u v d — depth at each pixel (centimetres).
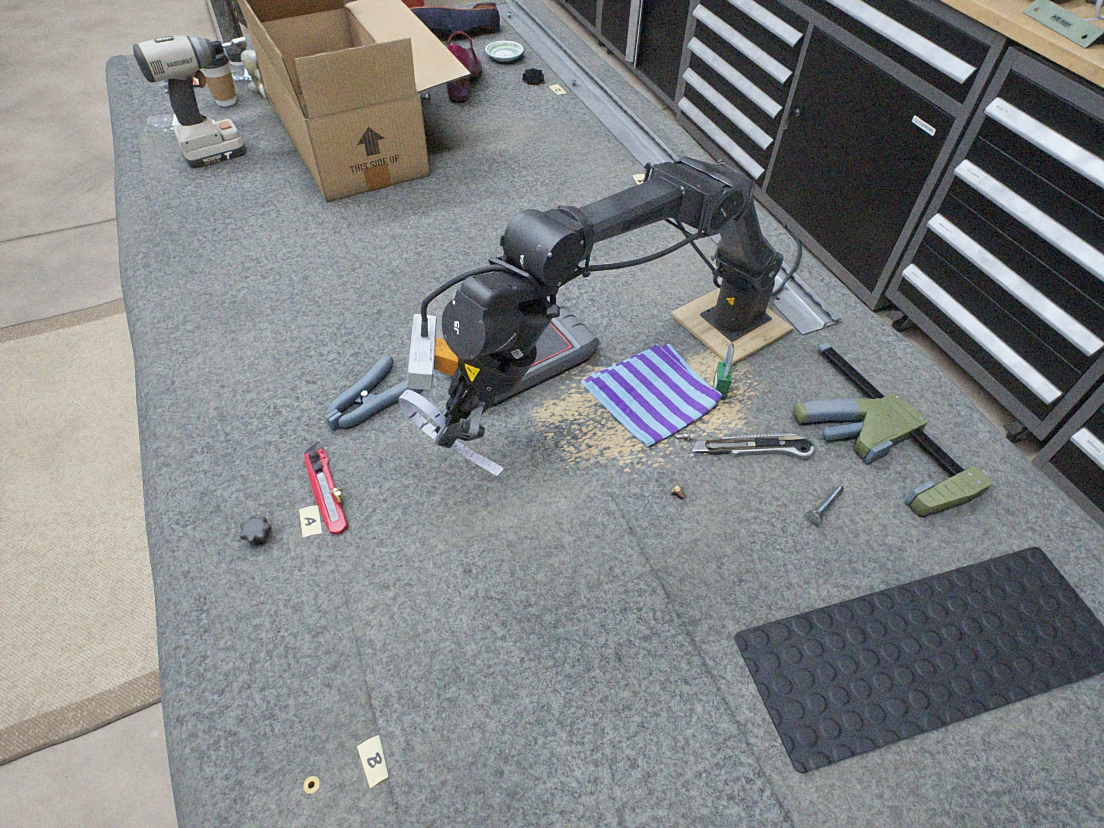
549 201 142.5
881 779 76.1
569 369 113.3
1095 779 76.6
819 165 242.2
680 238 135.8
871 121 216.4
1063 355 181.5
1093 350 171.7
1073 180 166.8
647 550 93.0
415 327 75.2
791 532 95.2
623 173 149.6
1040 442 208.1
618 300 124.1
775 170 264.0
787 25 236.1
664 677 82.0
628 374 112.2
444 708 79.2
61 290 240.1
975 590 90.1
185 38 133.5
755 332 118.1
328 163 134.9
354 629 84.8
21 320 230.5
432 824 72.0
